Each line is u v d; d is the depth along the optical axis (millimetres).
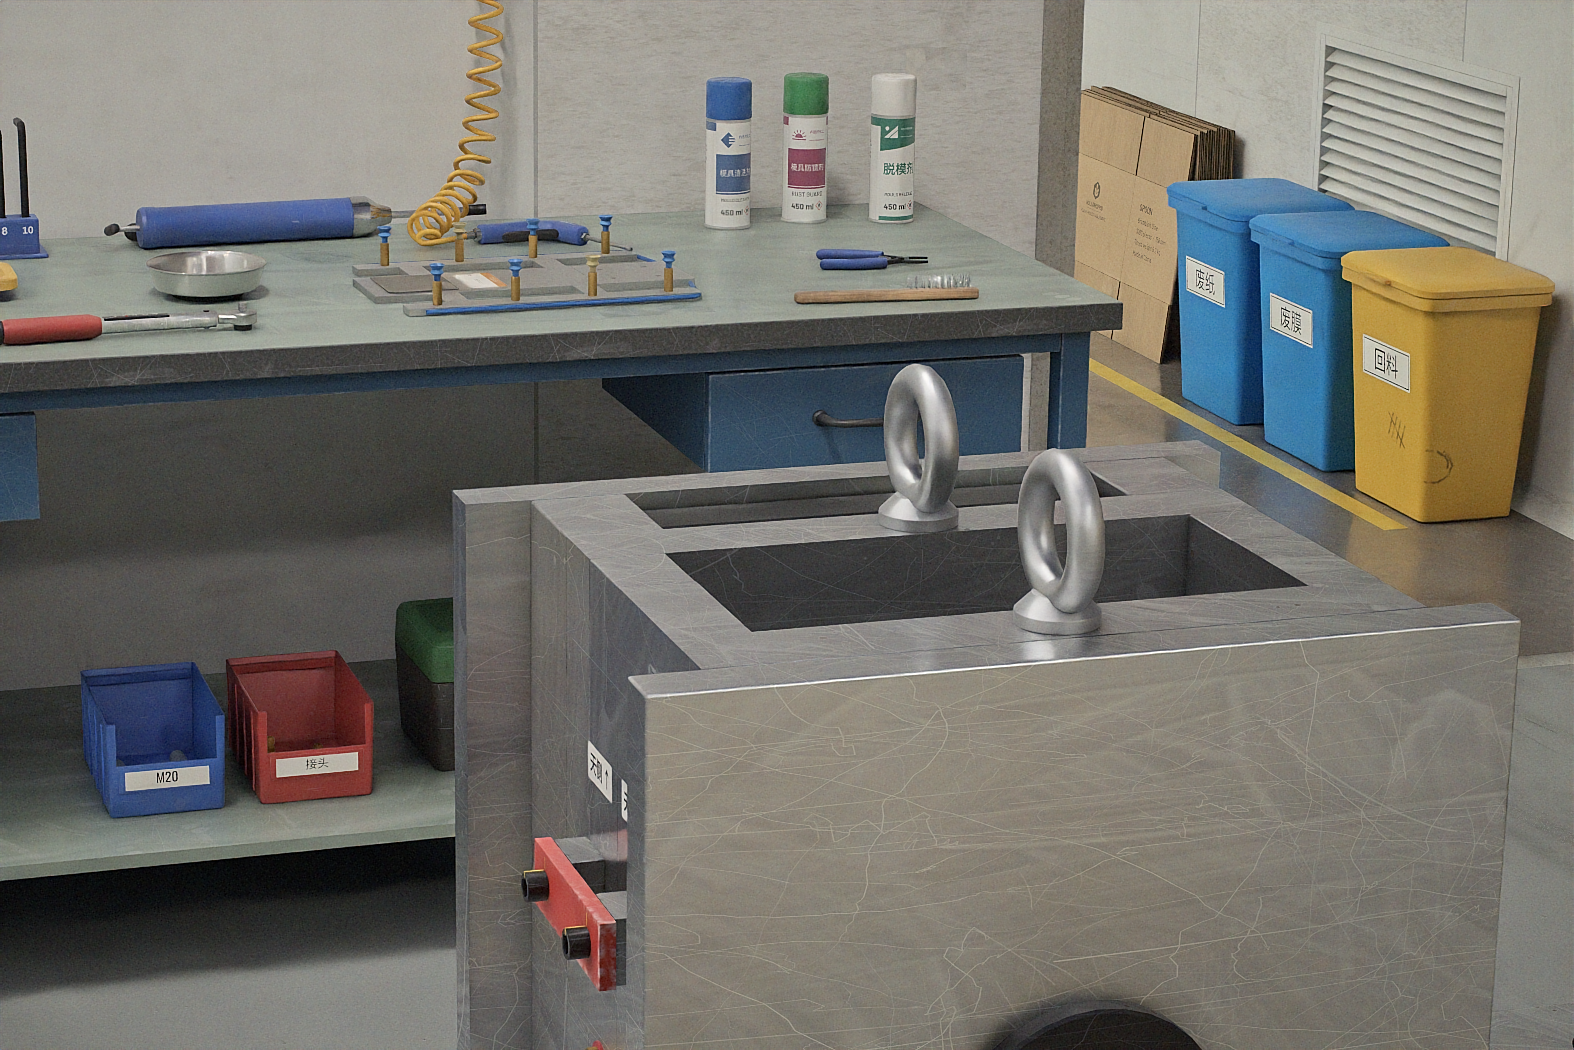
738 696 1797
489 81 4897
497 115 4878
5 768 4600
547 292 4474
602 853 2038
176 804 4445
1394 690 1921
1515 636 1937
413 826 4417
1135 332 8029
